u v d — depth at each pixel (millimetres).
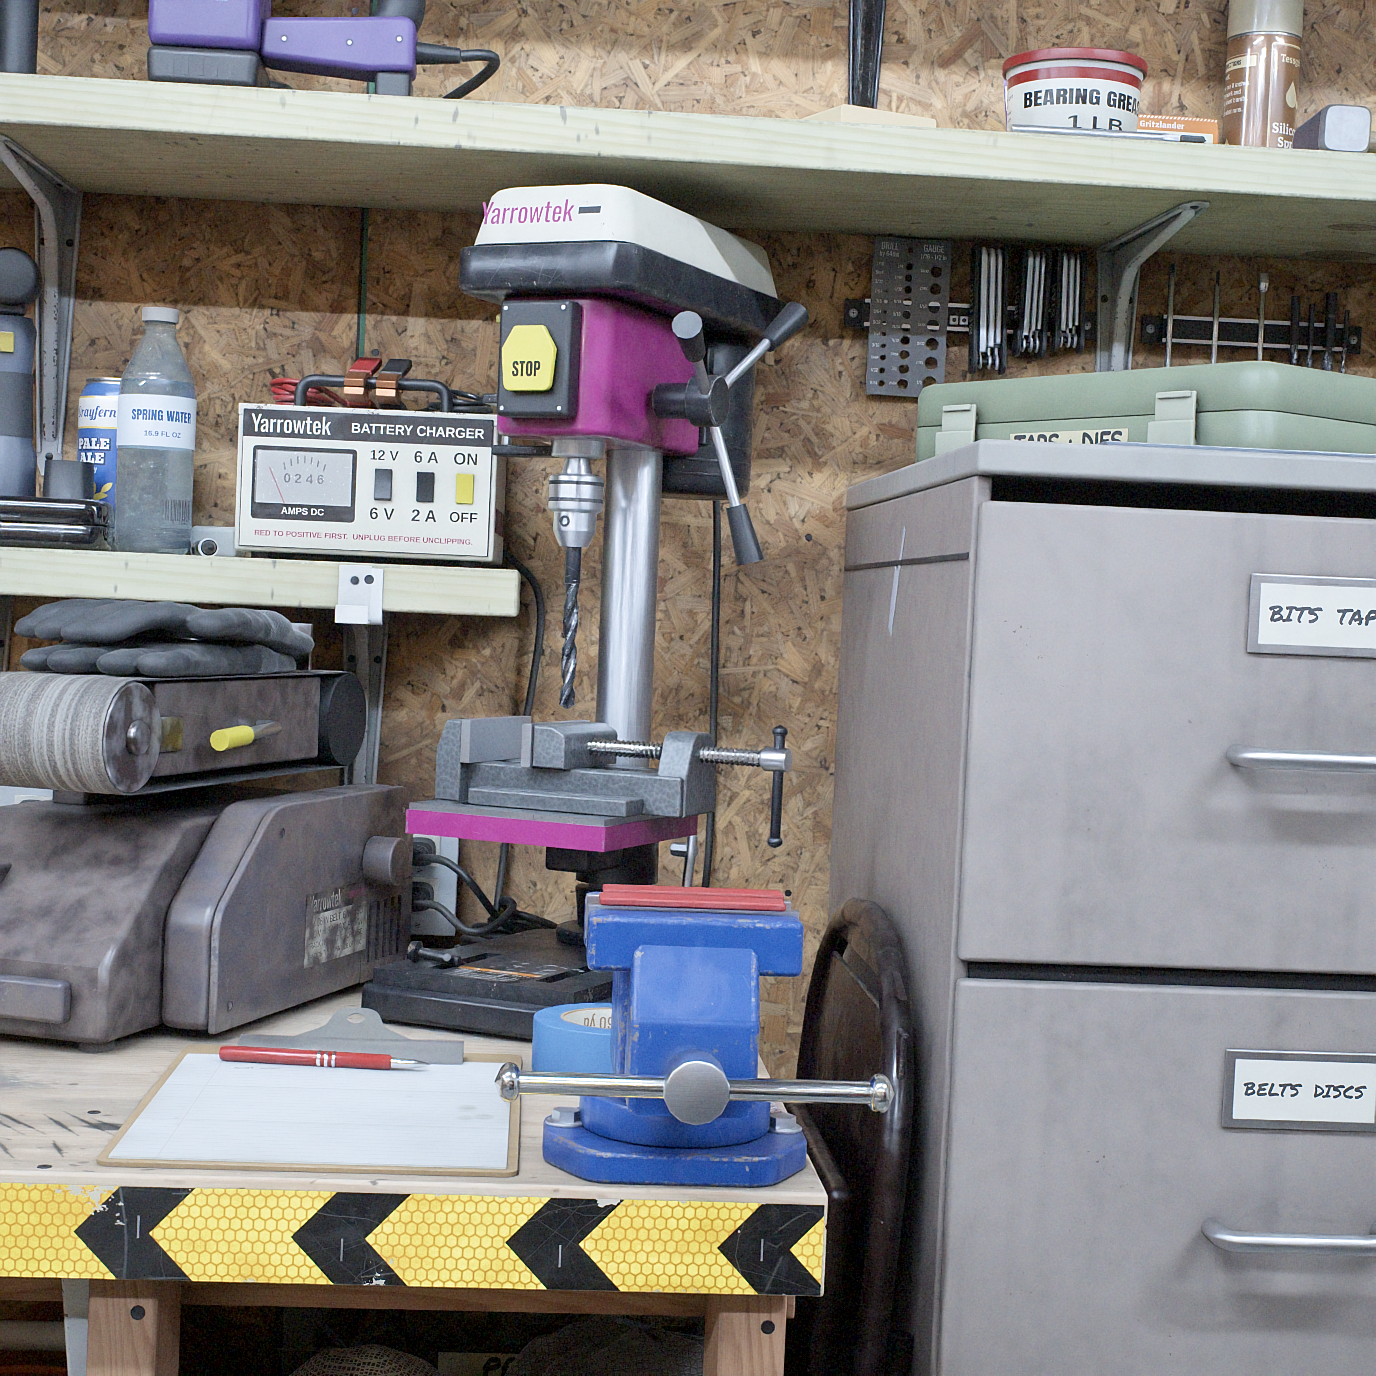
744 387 1867
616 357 1661
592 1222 1204
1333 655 1406
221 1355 1941
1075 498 1621
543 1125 1277
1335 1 2019
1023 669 1396
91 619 1554
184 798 1731
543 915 2005
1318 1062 1415
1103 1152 1411
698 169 1730
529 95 1976
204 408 1968
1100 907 1405
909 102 1998
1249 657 1405
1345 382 1609
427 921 1945
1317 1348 1425
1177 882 1408
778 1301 1243
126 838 1560
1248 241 1941
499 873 1982
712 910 1195
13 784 1507
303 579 1772
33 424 1959
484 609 1782
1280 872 1412
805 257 1997
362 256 1972
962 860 1406
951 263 2006
